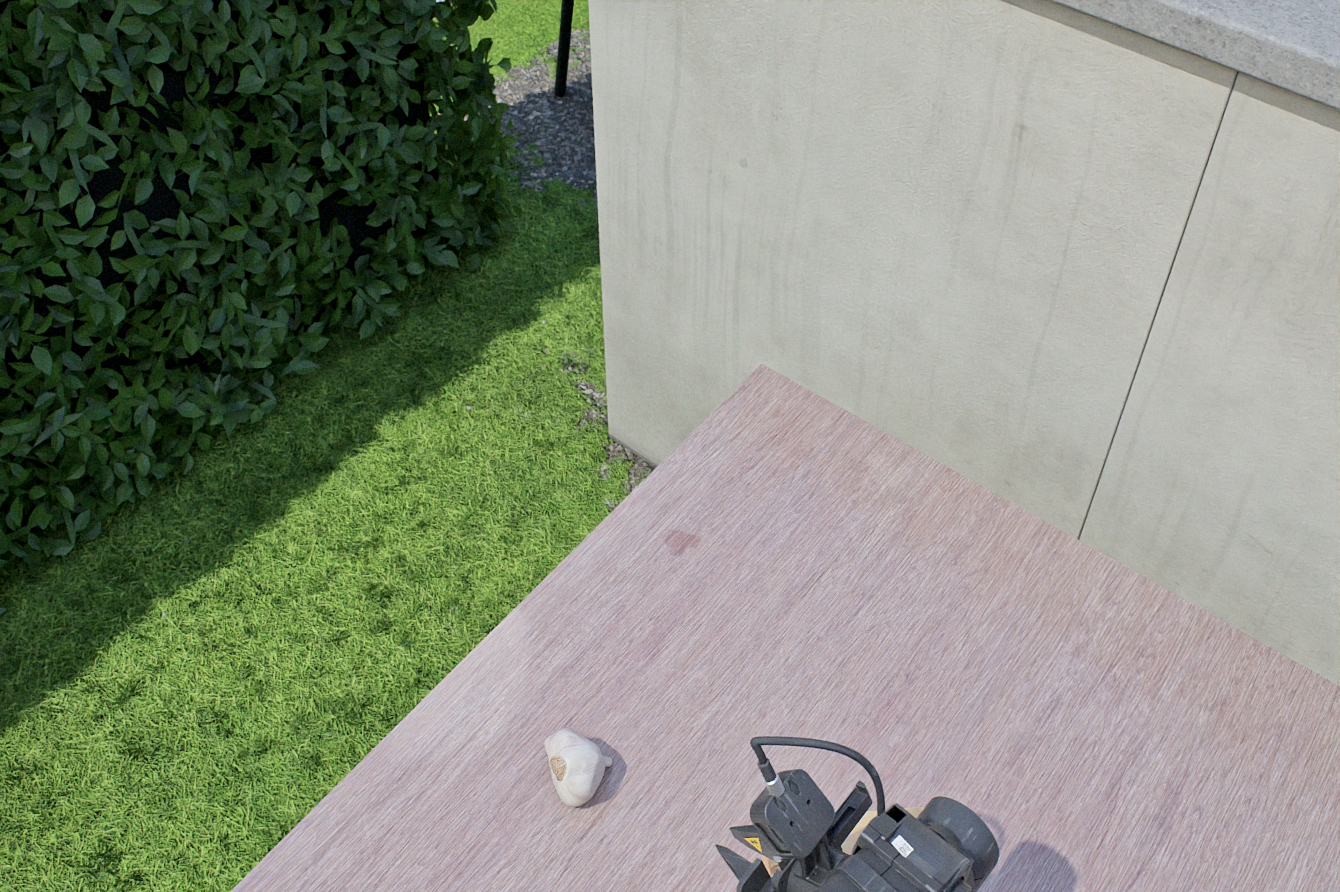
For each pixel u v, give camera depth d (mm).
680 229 2014
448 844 1169
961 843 879
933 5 1479
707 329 2107
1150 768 1220
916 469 1482
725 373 2139
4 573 2180
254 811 1967
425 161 2612
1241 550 1605
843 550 1401
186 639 2184
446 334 2711
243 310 2418
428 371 2634
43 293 2129
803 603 1353
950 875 785
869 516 1434
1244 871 1150
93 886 1884
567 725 1253
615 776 1216
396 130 2511
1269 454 1500
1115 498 1702
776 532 1418
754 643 1318
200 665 2148
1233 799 1198
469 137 2686
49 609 2226
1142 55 1339
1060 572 1380
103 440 2269
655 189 2003
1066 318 1595
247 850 1924
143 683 2124
